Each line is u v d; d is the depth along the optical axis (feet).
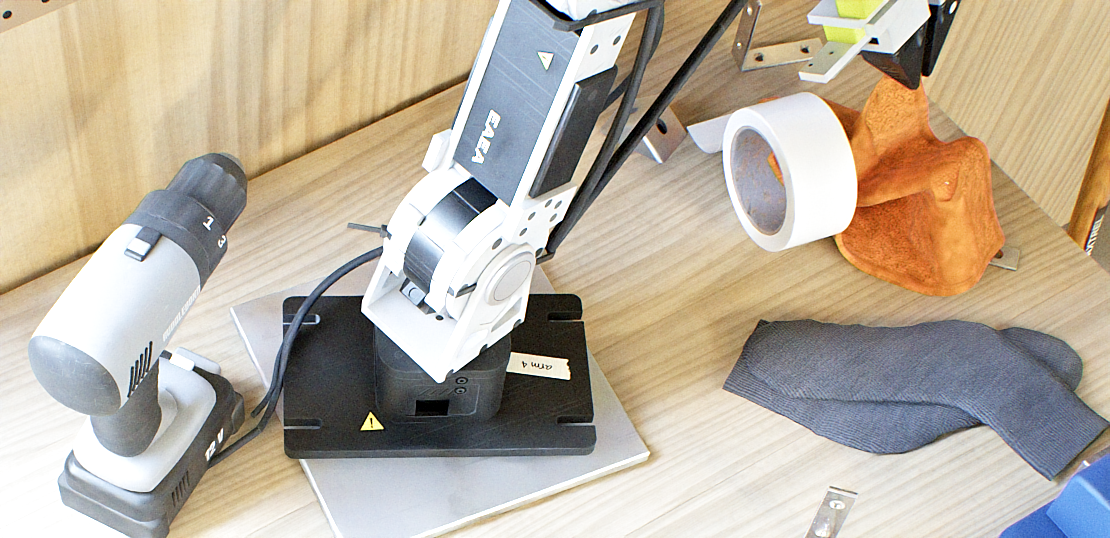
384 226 3.738
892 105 4.171
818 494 4.084
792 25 4.798
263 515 4.028
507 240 3.658
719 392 4.215
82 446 3.855
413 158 4.545
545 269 4.382
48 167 4.100
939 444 4.157
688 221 4.464
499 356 3.914
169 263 3.490
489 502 4.015
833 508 3.857
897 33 3.872
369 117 4.630
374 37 4.384
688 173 4.540
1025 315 4.343
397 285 3.958
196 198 3.596
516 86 3.474
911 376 4.181
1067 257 4.433
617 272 4.382
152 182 4.349
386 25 4.374
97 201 4.291
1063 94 7.029
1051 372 4.199
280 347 4.154
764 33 4.782
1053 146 7.399
